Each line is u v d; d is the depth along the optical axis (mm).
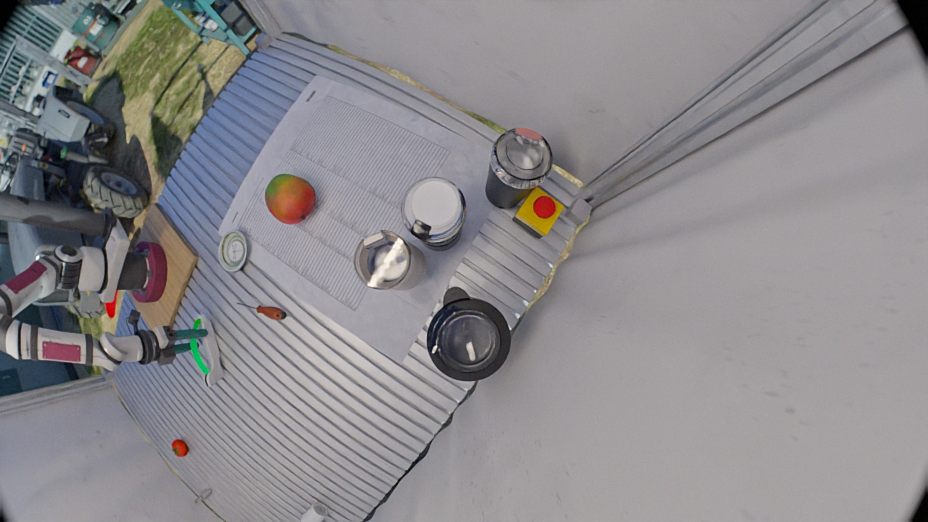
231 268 545
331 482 547
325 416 553
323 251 564
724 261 157
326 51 583
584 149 467
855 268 52
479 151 573
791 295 91
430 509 318
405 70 559
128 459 414
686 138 252
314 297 561
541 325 444
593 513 131
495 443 314
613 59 259
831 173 74
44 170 583
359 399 566
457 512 257
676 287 203
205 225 565
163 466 520
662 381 156
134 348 310
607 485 140
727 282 147
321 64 582
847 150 59
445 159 572
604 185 446
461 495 281
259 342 556
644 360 185
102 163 1143
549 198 491
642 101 292
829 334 58
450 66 457
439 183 387
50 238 558
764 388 82
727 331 126
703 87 207
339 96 577
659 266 240
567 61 311
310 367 556
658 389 156
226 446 545
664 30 183
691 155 265
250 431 548
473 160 572
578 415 221
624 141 381
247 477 542
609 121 366
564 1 227
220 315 558
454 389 556
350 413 553
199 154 572
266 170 570
